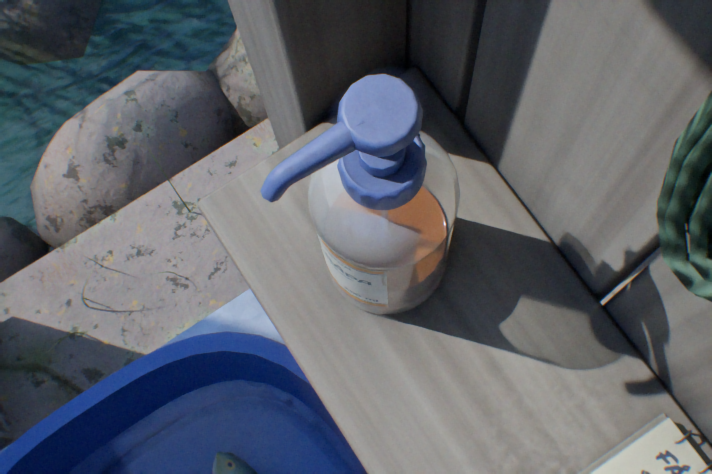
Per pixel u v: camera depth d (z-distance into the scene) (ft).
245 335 2.445
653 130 0.920
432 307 1.375
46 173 6.609
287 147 1.466
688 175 0.593
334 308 1.381
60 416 2.403
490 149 1.426
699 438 1.302
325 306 1.382
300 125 1.533
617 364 1.338
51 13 7.543
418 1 1.328
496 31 1.132
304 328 1.373
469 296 1.377
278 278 1.399
